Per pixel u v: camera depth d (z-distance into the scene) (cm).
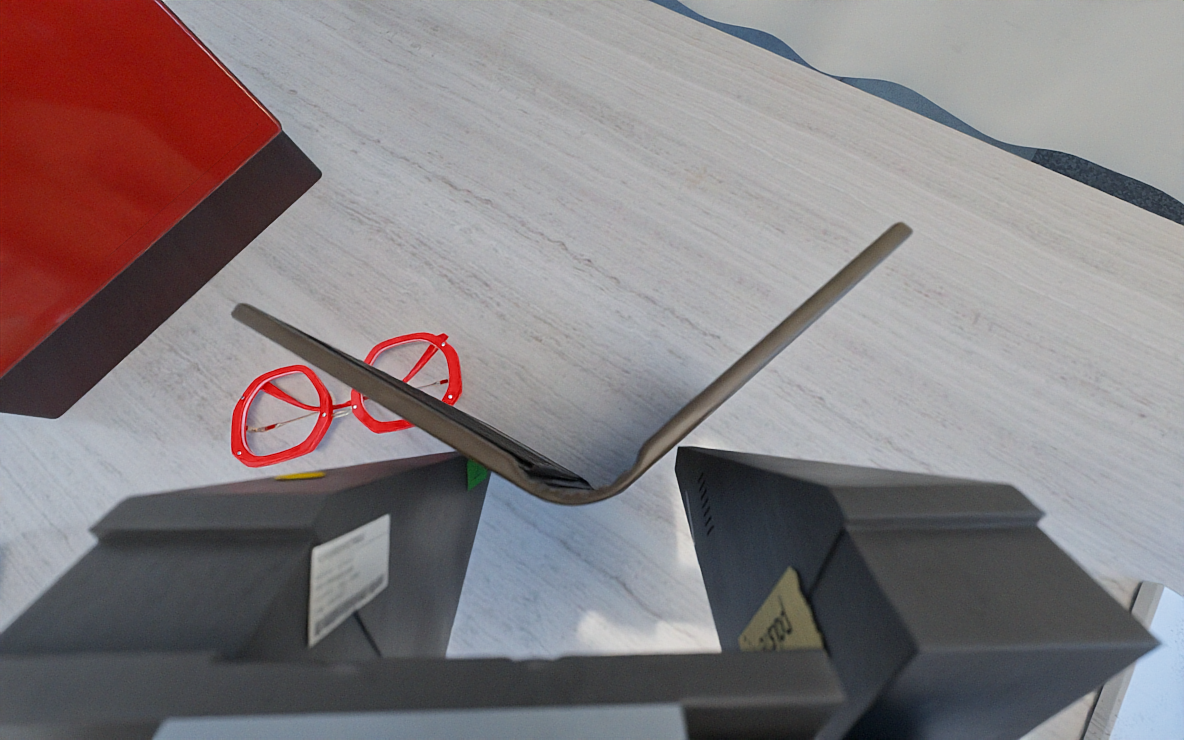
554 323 28.7
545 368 27.9
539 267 29.8
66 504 27.7
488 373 28.1
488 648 24.0
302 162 31.1
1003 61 26.9
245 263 31.5
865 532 5.2
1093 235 27.9
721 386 8.3
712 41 34.0
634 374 27.5
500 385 27.8
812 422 26.0
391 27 36.6
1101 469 24.3
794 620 6.5
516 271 29.9
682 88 33.0
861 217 29.2
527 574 24.8
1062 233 28.0
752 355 8.4
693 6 34.6
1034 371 25.9
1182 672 20.9
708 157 31.2
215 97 24.3
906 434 25.5
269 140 27.0
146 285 28.3
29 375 26.4
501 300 29.4
